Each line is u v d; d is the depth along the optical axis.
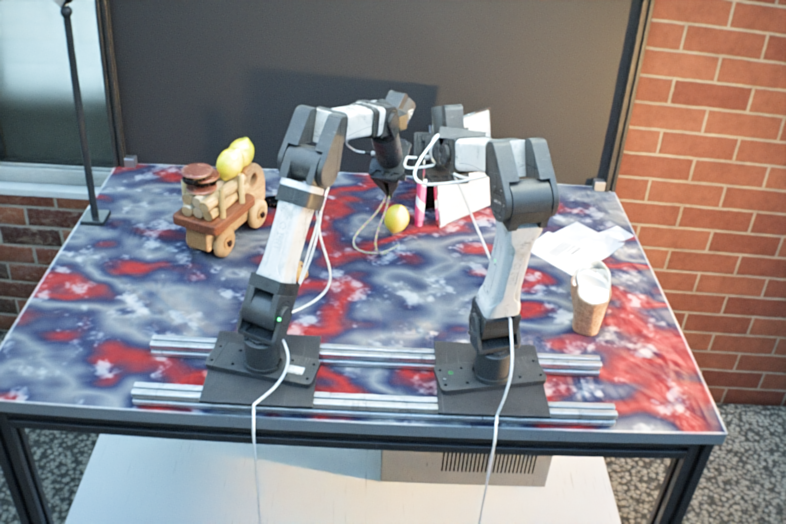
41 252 2.580
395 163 1.681
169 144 2.135
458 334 1.607
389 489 1.991
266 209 1.915
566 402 1.408
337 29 1.961
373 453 2.091
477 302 1.377
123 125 2.104
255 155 2.153
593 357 1.518
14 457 1.464
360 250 1.844
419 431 1.394
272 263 1.359
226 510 1.904
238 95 2.058
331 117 1.340
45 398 1.383
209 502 1.921
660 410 1.445
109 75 1.996
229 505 1.918
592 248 1.913
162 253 1.797
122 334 1.548
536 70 2.014
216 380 1.400
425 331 1.610
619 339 1.619
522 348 1.521
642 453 1.439
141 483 1.956
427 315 1.655
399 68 2.016
